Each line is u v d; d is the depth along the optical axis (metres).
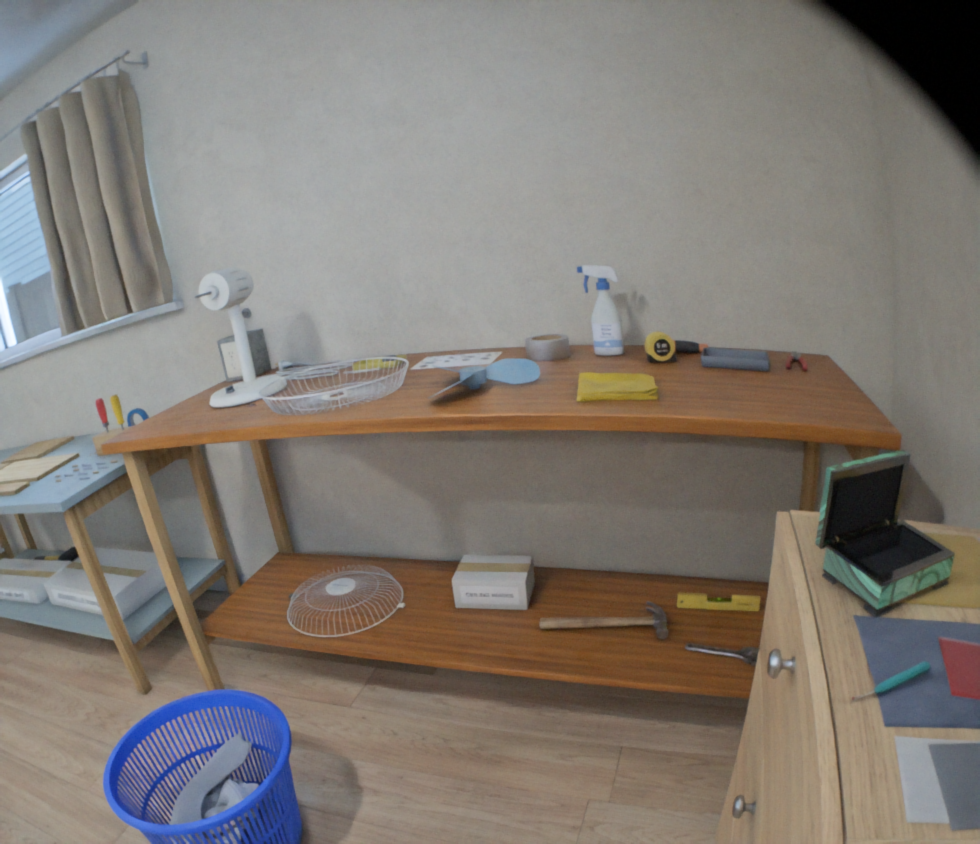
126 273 1.807
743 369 1.211
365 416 1.247
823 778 0.432
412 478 2.028
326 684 1.999
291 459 2.175
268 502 2.217
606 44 1.099
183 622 1.874
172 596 1.832
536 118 1.293
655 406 1.043
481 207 1.490
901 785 0.392
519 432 1.803
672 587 1.692
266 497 2.208
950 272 0.767
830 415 0.912
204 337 2.047
